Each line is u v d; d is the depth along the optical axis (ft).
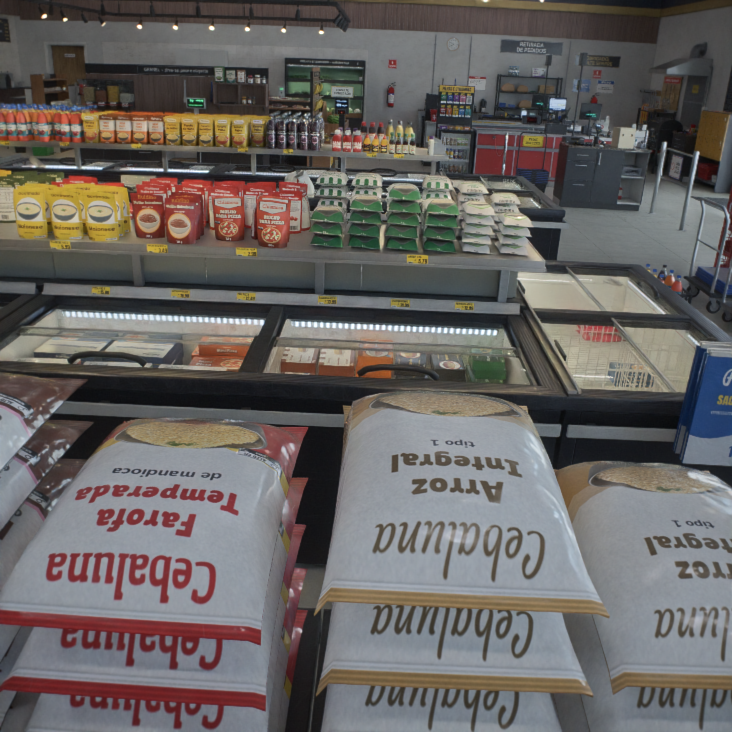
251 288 10.874
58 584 1.185
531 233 18.966
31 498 1.599
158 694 1.195
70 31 55.202
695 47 45.994
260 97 32.477
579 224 30.640
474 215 9.660
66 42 55.492
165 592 1.181
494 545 1.151
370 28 54.598
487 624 1.217
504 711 1.276
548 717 1.282
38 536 1.259
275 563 1.470
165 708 1.305
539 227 18.897
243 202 9.747
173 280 10.944
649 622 1.236
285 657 1.661
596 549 1.413
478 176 24.178
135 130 20.245
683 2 49.257
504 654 1.204
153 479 1.365
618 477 1.585
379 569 1.142
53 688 1.194
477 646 1.207
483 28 54.370
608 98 56.161
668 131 47.124
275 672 1.571
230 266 10.833
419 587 1.125
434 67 55.644
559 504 1.242
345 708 1.280
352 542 1.161
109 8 54.439
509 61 55.309
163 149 20.339
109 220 9.577
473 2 53.560
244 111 32.738
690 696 1.293
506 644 1.209
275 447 1.573
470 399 1.533
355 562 1.147
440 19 54.209
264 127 20.603
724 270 20.630
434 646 1.207
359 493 1.241
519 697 1.285
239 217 9.835
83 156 31.890
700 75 45.312
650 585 1.288
